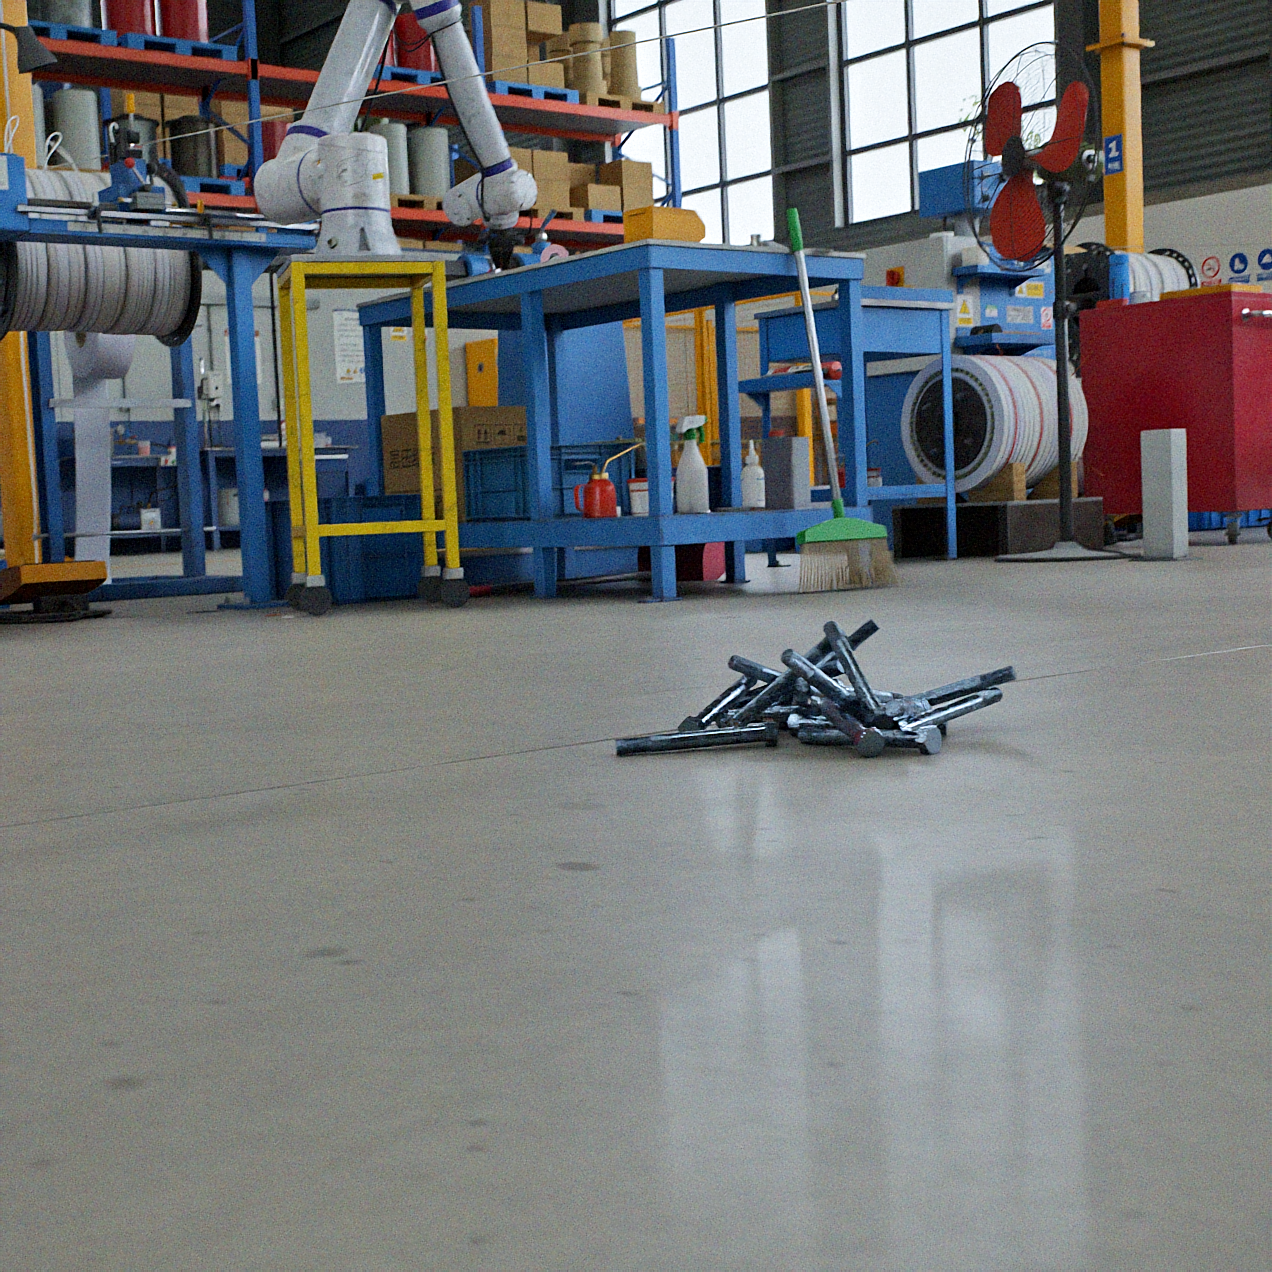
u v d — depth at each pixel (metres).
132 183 4.385
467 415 4.739
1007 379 5.862
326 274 4.123
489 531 4.615
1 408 6.120
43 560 5.673
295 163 4.277
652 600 4.085
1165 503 5.048
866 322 5.507
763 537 4.277
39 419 5.652
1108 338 6.342
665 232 4.081
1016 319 6.846
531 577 5.586
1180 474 5.049
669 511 4.107
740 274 4.657
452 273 5.553
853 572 4.241
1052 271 6.967
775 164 22.644
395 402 15.339
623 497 4.671
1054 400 5.957
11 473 6.095
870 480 5.861
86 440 5.818
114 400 5.709
